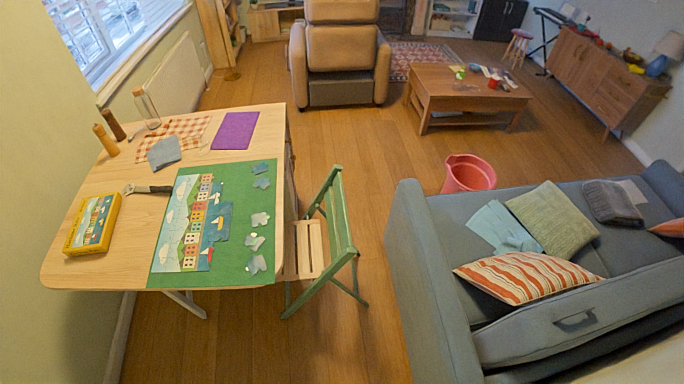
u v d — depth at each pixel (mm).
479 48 3673
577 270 759
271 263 798
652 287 608
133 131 1208
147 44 1686
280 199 950
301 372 1224
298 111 2528
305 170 2061
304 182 1988
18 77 764
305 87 2291
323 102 2434
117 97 1399
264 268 785
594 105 2375
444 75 2190
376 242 1691
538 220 1138
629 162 2203
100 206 863
